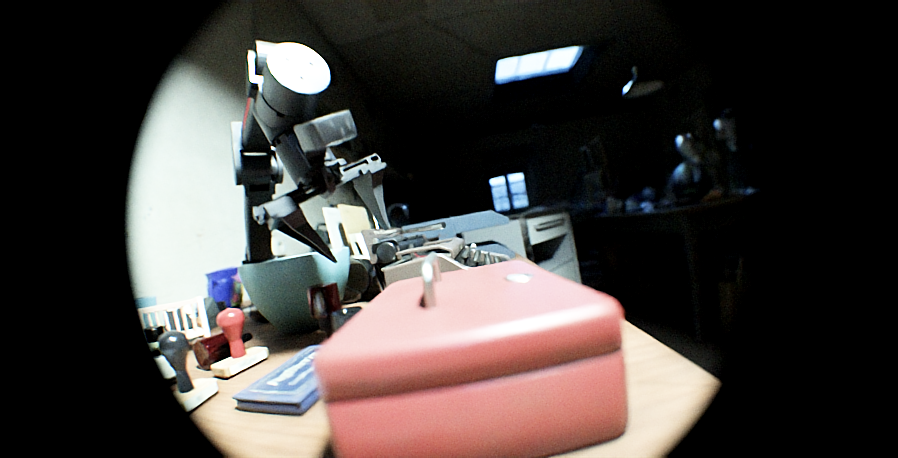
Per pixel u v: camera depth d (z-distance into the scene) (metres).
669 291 2.195
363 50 2.263
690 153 1.961
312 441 0.160
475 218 0.854
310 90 0.258
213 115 0.912
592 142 2.849
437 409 0.121
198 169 0.829
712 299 1.786
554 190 5.642
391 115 3.655
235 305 0.723
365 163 0.370
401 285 0.282
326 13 1.768
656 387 0.151
